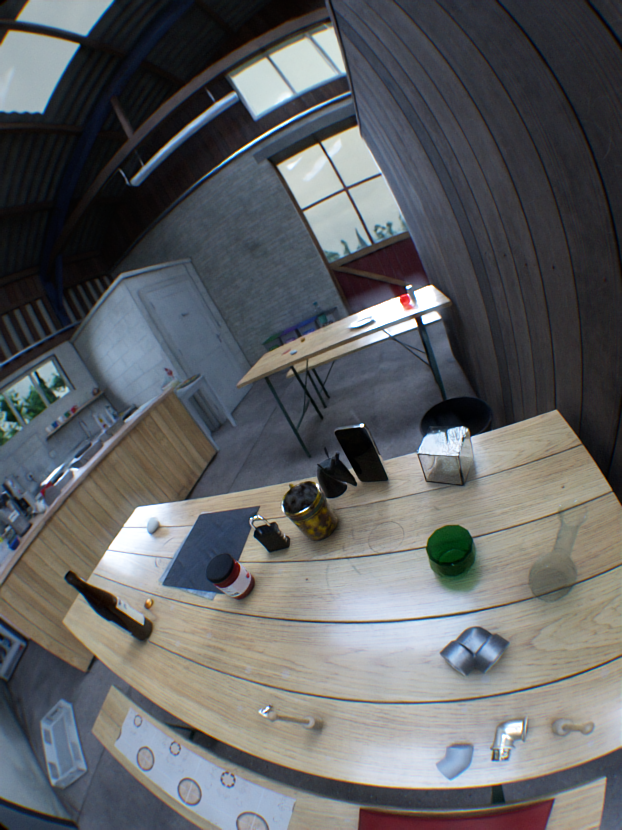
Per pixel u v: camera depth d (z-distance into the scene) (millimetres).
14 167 1258
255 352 4869
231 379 4377
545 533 312
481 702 182
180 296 3721
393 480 570
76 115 1424
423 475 540
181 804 199
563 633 192
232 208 3567
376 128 1020
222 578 443
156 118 1714
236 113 2667
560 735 86
